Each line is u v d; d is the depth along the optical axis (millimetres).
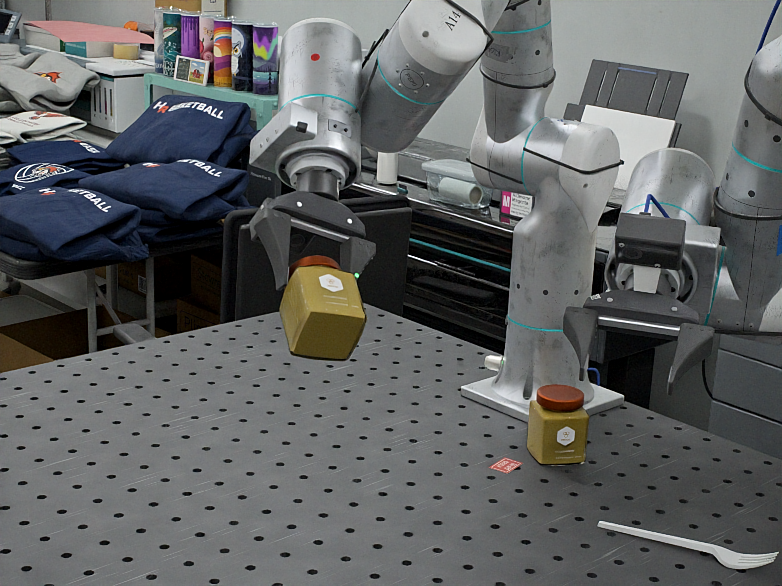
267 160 1495
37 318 4296
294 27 1547
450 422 1939
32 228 3013
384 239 2731
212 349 2205
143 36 4674
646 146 3201
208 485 1702
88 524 1585
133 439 1834
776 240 1419
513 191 1956
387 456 1812
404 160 3484
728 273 1479
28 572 1470
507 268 2954
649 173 1463
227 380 2068
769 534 1631
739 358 2706
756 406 2695
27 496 1651
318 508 1651
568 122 1898
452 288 3112
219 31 3884
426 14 1443
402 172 3394
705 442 1904
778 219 1402
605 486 1746
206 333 2283
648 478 1776
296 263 1410
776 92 1334
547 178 1883
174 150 3514
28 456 1766
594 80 3367
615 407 2022
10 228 3058
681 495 1729
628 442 1893
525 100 1874
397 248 2757
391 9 4052
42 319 4086
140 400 1974
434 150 3585
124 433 1853
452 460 1808
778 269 1442
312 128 1453
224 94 3872
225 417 1923
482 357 2219
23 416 1901
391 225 2728
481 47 1460
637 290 1342
